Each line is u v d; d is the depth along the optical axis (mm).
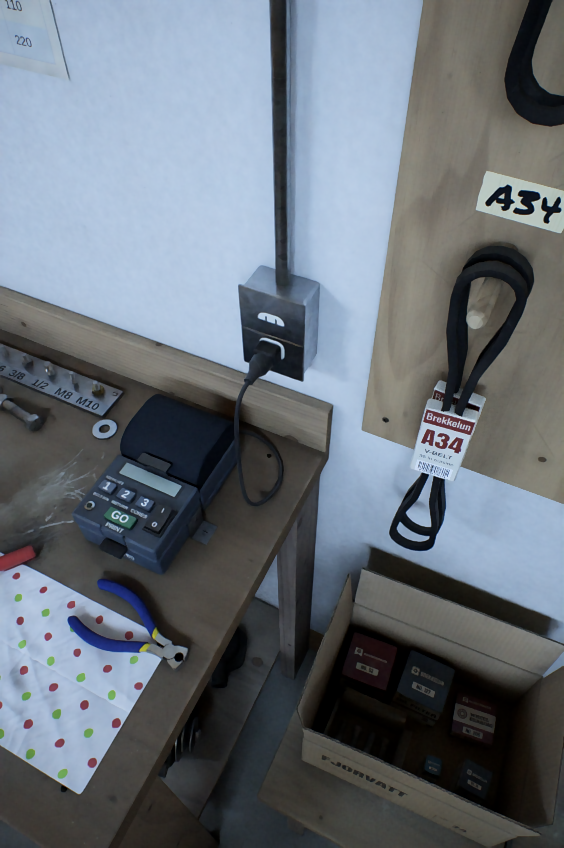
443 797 848
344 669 1082
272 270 717
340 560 1181
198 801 1257
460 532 936
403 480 906
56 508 854
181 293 828
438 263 593
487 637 989
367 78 521
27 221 865
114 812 630
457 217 551
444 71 471
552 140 472
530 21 354
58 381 992
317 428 873
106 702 695
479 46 449
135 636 741
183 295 829
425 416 634
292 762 1086
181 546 804
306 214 647
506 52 444
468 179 522
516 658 998
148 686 706
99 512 766
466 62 460
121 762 658
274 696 1552
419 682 1068
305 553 1107
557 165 483
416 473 880
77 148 724
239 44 549
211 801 1412
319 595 1345
